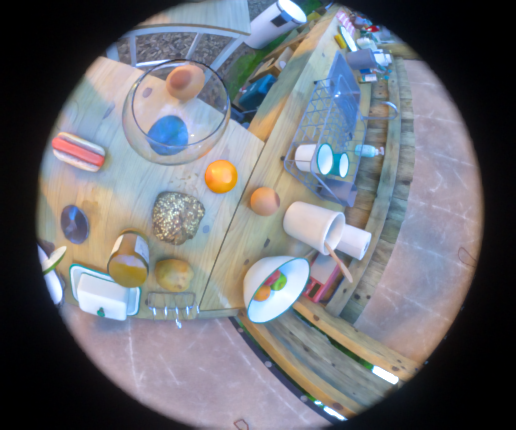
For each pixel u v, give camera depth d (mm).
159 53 568
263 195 350
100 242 198
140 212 245
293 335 514
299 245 601
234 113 1017
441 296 294
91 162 139
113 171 191
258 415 149
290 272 538
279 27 625
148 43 461
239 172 355
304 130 442
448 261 321
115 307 185
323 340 511
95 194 176
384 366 271
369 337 462
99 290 174
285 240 534
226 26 194
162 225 248
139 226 249
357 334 485
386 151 638
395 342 374
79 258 164
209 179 298
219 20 174
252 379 274
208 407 143
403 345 333
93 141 147
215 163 299
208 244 359
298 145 444
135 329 266
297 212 457
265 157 386
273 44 1026
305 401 203
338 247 566
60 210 124
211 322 469
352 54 447
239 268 442
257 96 885
